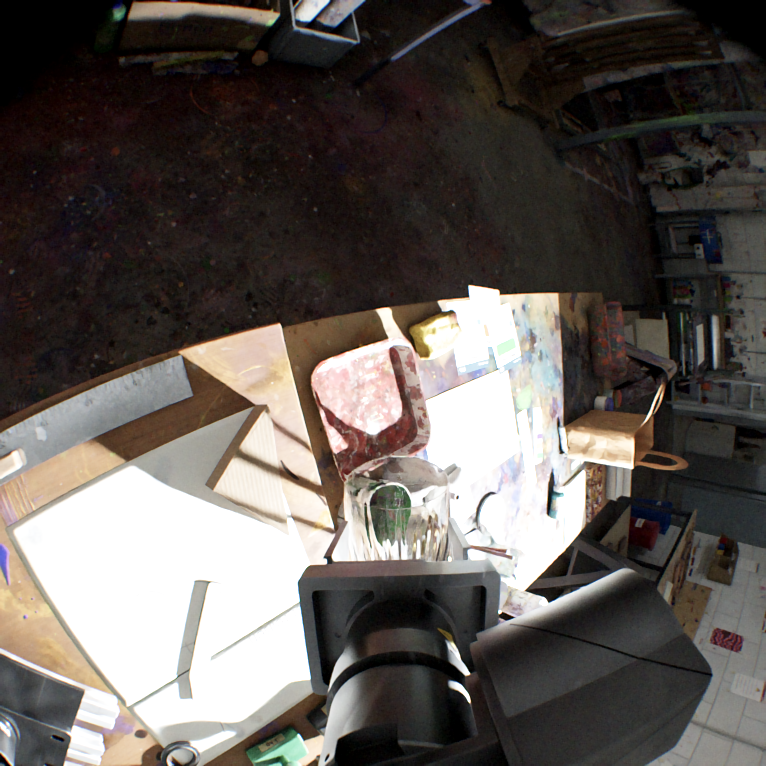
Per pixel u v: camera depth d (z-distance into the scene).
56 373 0.815
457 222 1.653
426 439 0.729
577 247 2.434
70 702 0.288
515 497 1.007
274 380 0.428
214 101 0.826
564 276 2.355
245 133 0.946
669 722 0.083
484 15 1.385
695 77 2.084
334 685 0.146
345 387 0.625
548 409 1.043
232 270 1.090
